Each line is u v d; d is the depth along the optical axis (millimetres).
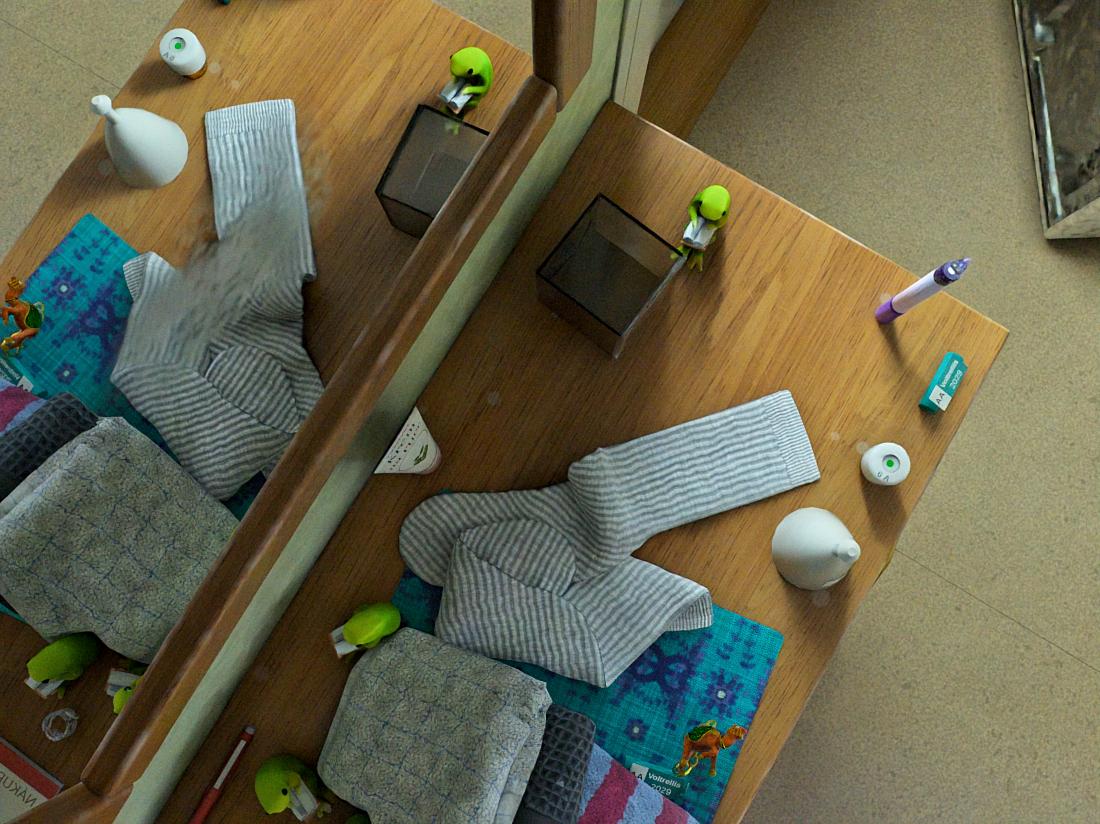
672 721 680
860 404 711
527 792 609
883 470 668
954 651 1468
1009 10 1607
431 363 687
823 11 1606
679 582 678
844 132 1578
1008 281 1545
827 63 1594
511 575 683
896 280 724
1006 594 1479
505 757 601
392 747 632
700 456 701
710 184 734
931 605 1477
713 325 719
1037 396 1520
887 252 1551
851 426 709
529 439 708
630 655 680
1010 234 1555
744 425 703
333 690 685
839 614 691
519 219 691
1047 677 1463
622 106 806
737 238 728
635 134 739
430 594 692
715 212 670
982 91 1587
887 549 698
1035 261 1549
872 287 723
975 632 1472
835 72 1592
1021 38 1547
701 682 684
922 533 1492
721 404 712
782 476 698
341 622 691
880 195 1563
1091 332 1534
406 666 655
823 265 725
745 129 1578
